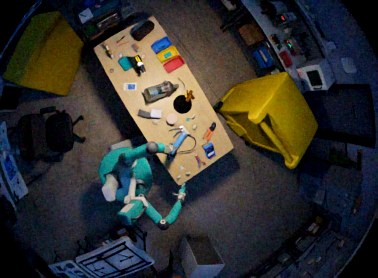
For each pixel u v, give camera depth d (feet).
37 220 6.932
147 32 5.243
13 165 4.728
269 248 11.661
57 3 4.981
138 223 8.695
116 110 7.851
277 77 5.296
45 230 7.133
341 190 6.491
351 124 6.145
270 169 10.339
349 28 2.694
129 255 6.164
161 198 8.846
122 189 5.243
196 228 9.564
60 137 5.774
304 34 5.767
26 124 4.120
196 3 8.041
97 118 7.659
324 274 5.824
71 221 7.694
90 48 7.079
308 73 6.368
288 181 10.950
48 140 5.624
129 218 2.738
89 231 8.026
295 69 6.619
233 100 7.624
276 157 10.356
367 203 4.919
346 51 3.984
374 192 4.102
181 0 7.818
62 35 4.181
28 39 2.673
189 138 6.251
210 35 8.482
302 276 8.053
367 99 4.145
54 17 2.948
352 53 3.635
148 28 4.974
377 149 3.904
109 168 5.081
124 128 8.039
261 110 4.855
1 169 5.632
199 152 6.396
